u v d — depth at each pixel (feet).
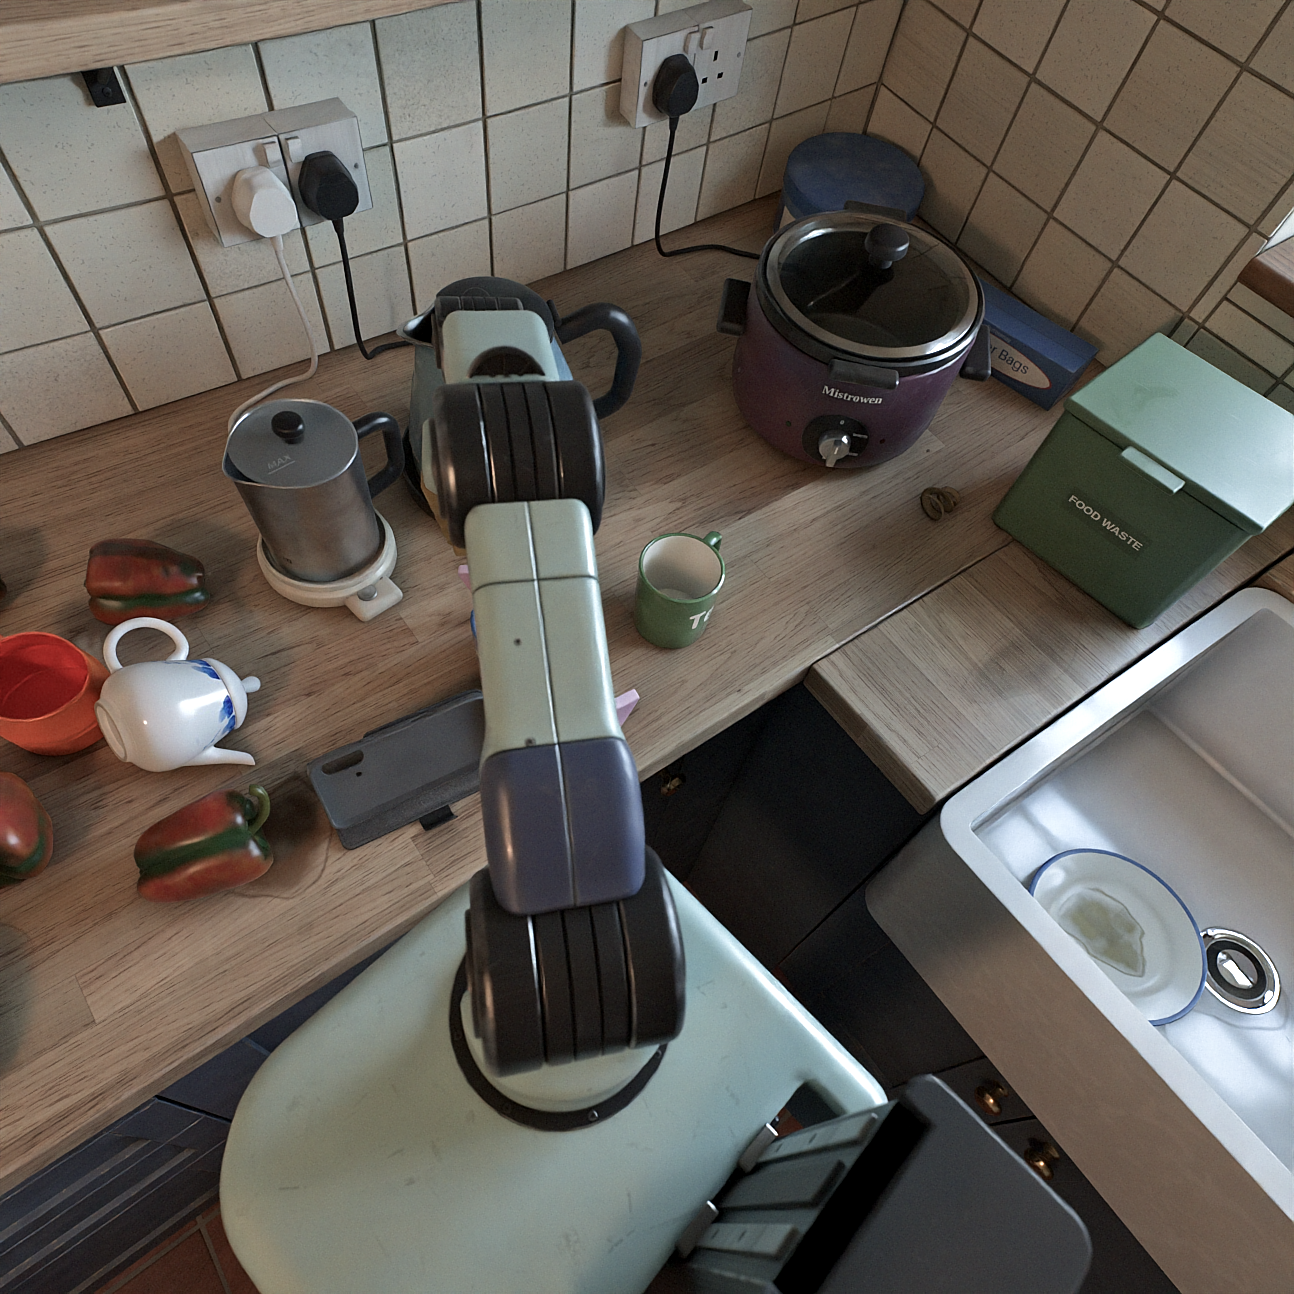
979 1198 1.027
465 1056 1.562
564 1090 1.379
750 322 3.289
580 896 1.228
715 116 3.810
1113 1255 3.662
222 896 2.480
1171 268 3.621
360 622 2.948
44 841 2.399
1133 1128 2.797
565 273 3.921
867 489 3.503
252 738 2.710
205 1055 2.354
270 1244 1.422
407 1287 1.412
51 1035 2.287
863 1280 0.977
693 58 3.412
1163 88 3.395
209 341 3.206
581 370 3.647
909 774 2.910
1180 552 2.991
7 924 2.399
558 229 3.732
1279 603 3.475
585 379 3.625
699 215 4.162
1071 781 3.826
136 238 2.837
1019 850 3.640
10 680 2.684
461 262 3.565
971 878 2.827
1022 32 3.686
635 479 3.395
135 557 2.702
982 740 2.996
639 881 1.252
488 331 1.460
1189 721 3.946
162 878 2.305
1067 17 3.544
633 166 3.735
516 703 1.243
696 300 3.936
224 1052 2.824
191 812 2.343
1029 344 3.718
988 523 3.482
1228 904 3.634
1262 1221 2.536
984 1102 3.620
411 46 2.900
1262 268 3.344
